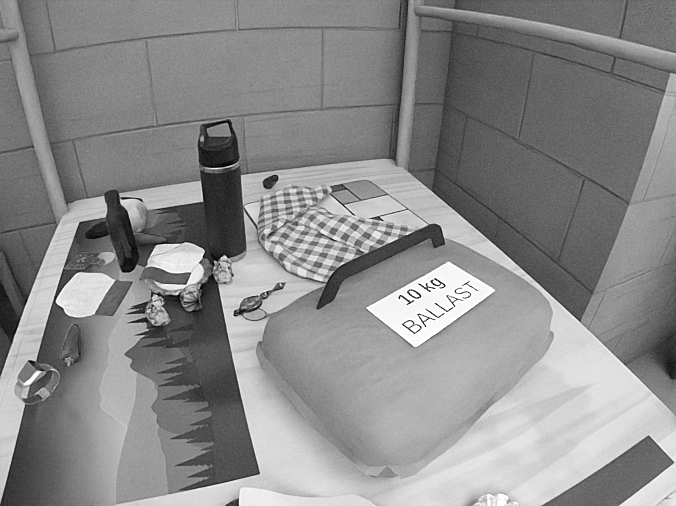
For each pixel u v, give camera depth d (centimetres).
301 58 103.8
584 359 59.6
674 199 78.0
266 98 106.2
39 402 48.5
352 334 47.2
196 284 70.3
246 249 81.4
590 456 45.2
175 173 107.7
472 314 50.7
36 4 73.5
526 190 98.7
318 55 104.9
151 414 49.5
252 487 42.5
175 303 68.3
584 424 49.5
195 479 42.6
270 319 53.2
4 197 91.8
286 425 50.0
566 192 86.3
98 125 93.4
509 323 51.0
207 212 73.5
